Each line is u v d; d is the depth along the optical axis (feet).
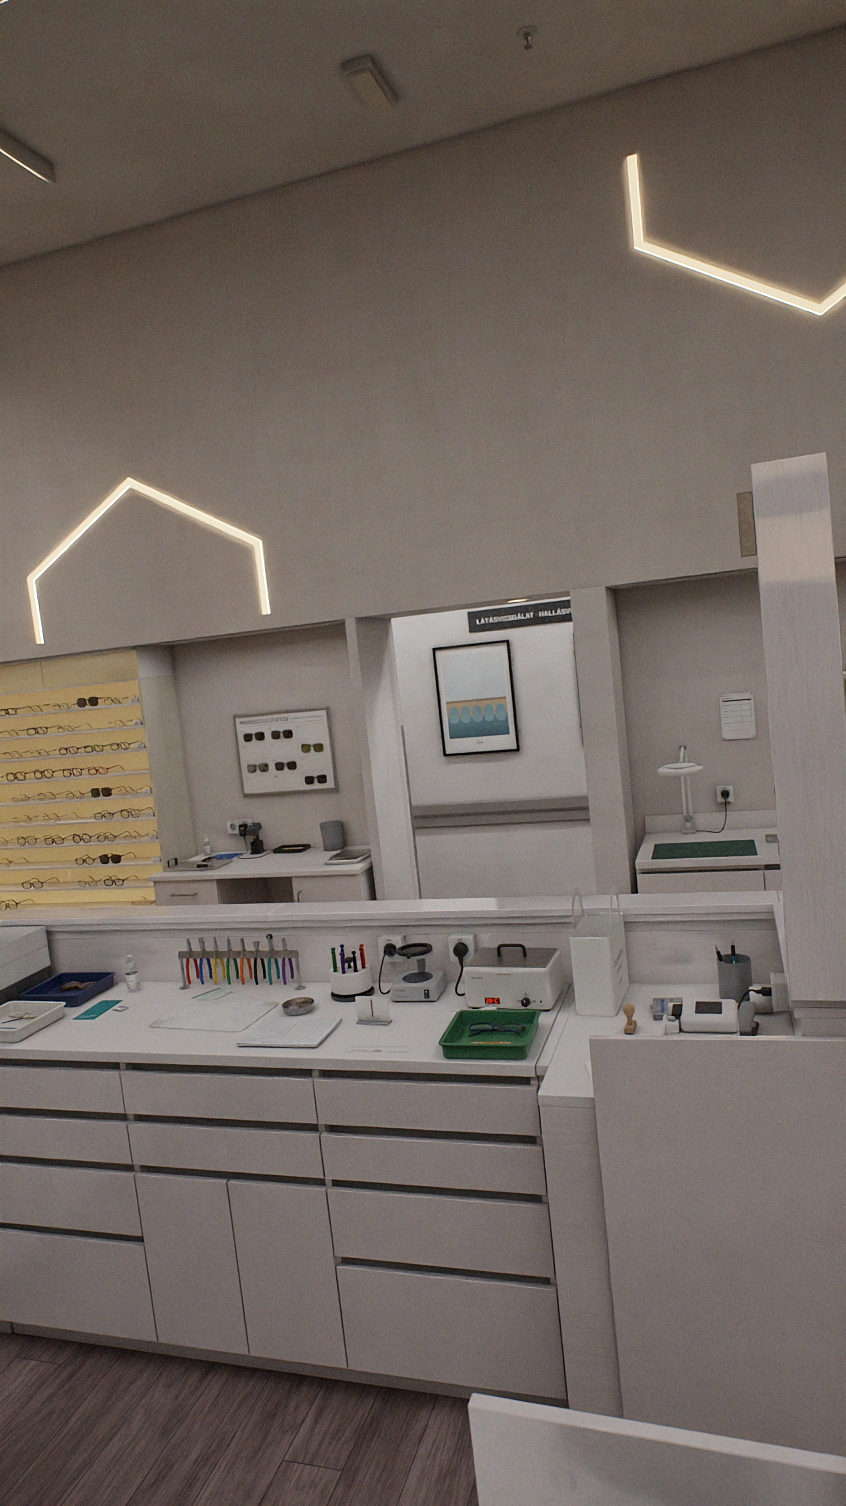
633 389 12.891
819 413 12.245
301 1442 7.423
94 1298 8.445
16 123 11.812
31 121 11.804
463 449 13.691
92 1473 7.341
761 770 14.160
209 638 16.129
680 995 7.939
